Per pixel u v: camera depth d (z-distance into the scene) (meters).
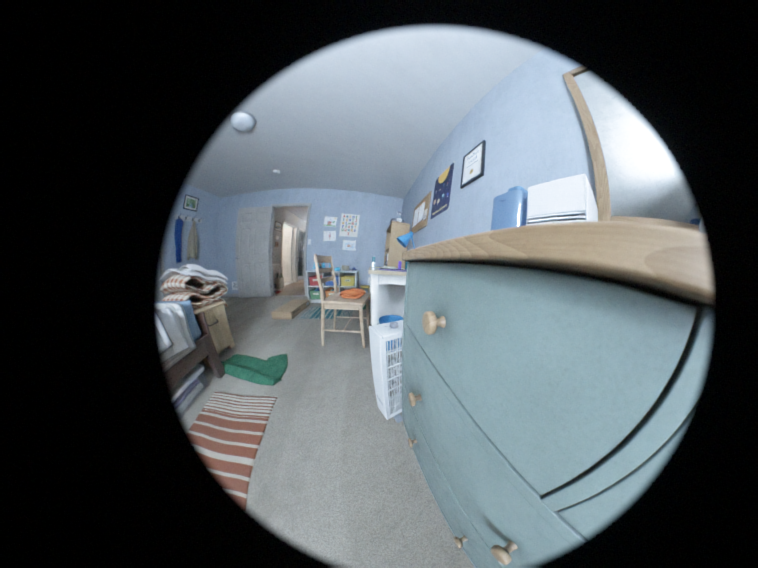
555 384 0.070
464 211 0.890
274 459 0.209
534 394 0.083
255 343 0.801
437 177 1.265
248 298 1.728
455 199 0.981
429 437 0.268
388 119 0.778
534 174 0.412
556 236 0.059
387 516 0.190
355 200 2.447
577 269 0.057
